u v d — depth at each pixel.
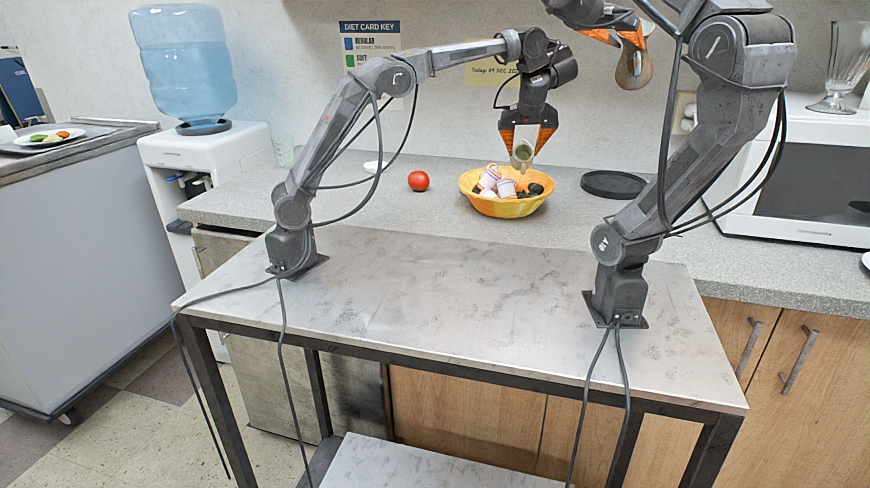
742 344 0.920
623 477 1.082
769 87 0.432
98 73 1.837
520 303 0.718
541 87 0.837
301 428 1.487
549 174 1.362
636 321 0.651
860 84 1.116
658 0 1.163
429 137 1.531
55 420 1.664
